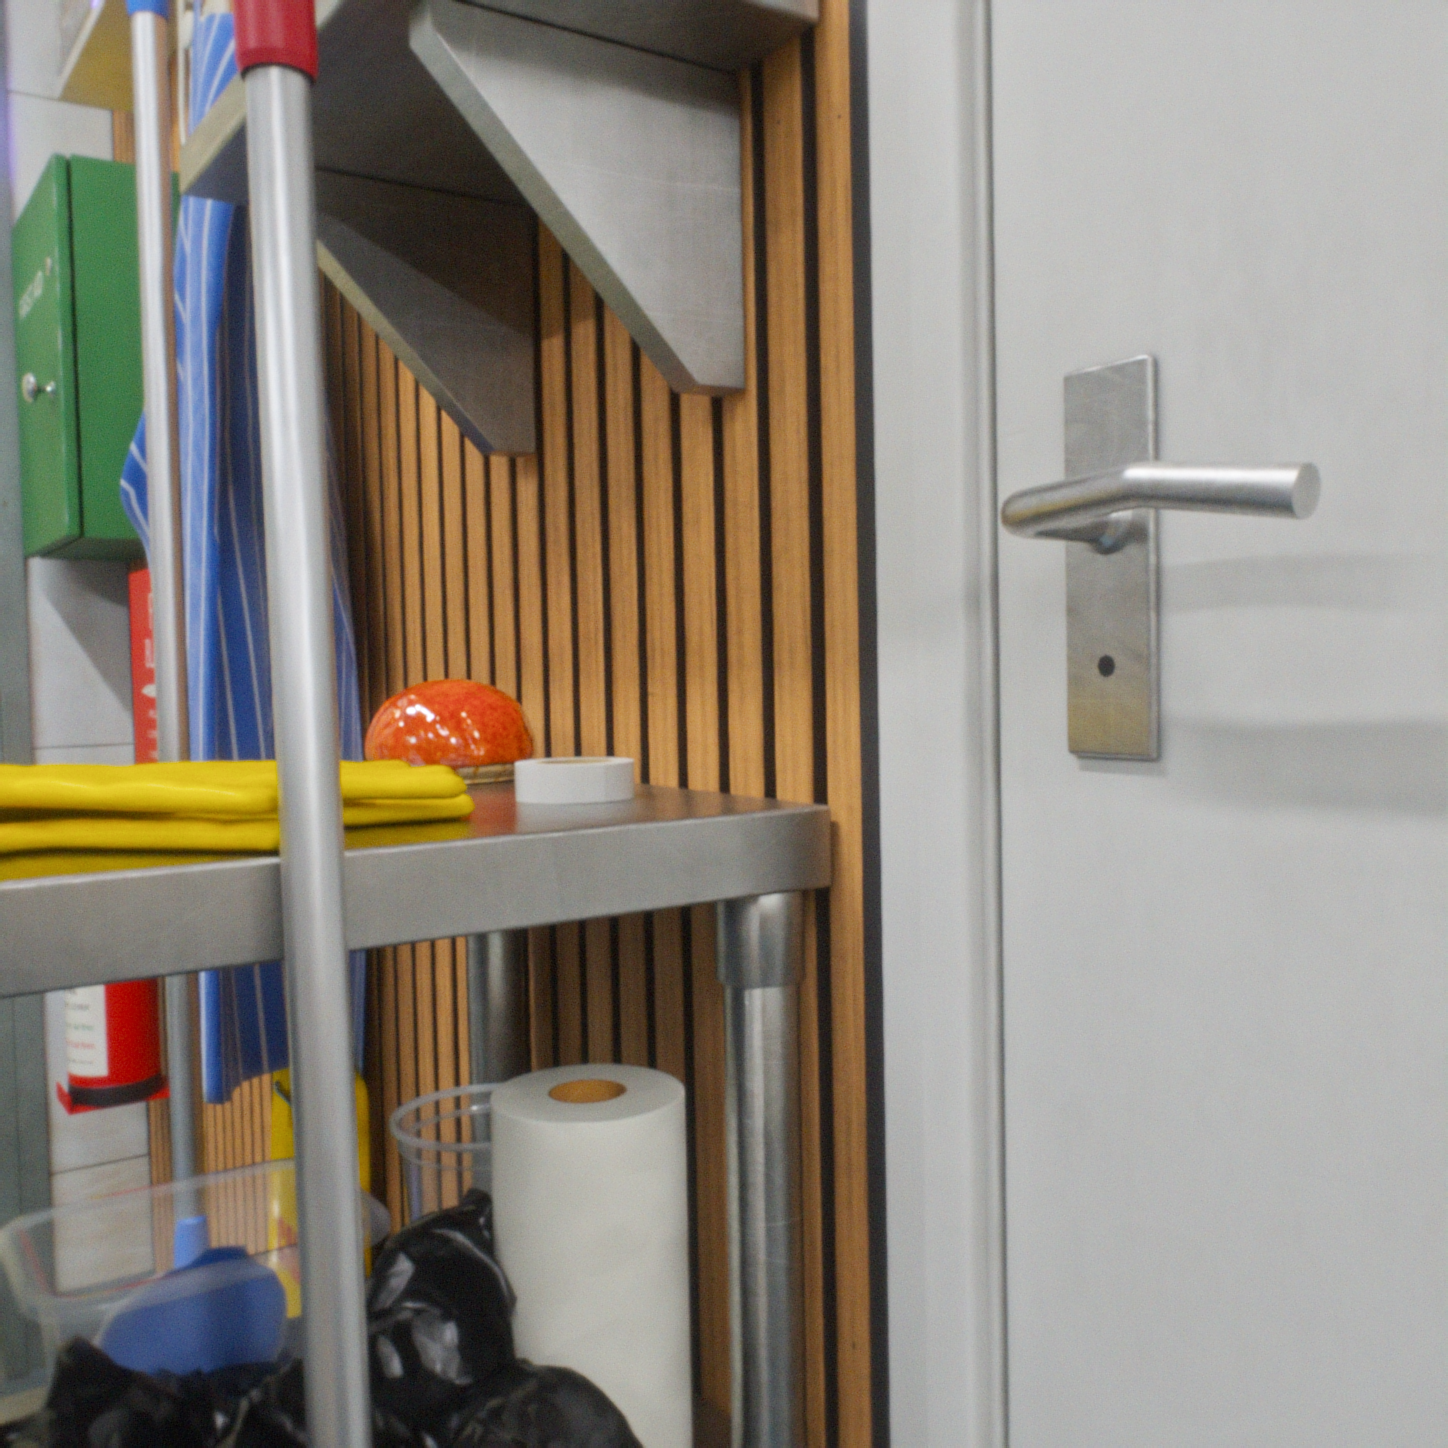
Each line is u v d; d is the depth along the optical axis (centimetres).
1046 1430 57.9
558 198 65.7
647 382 80.3
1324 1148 46.9
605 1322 67.2
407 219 86.4
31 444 178.6
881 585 62.1
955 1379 60.4
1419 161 42.9
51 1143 195.4
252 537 115.2
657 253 68.7
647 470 80.7
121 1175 200.7
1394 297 43.7
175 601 101.5
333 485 111.8
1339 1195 46.5
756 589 72.3
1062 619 55.5
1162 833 51.9
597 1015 88.2
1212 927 50.2
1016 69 56.4
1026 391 56.6
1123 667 52.5
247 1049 113.6
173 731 101.6
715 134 70.5
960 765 58.9
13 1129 191.5
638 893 61.0
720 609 75.9
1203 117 49.2
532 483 92.9
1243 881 49.1
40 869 49.9
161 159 100.3
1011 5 56.5
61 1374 57.3
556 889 58.7
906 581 60.7
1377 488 44.4
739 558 73.4
